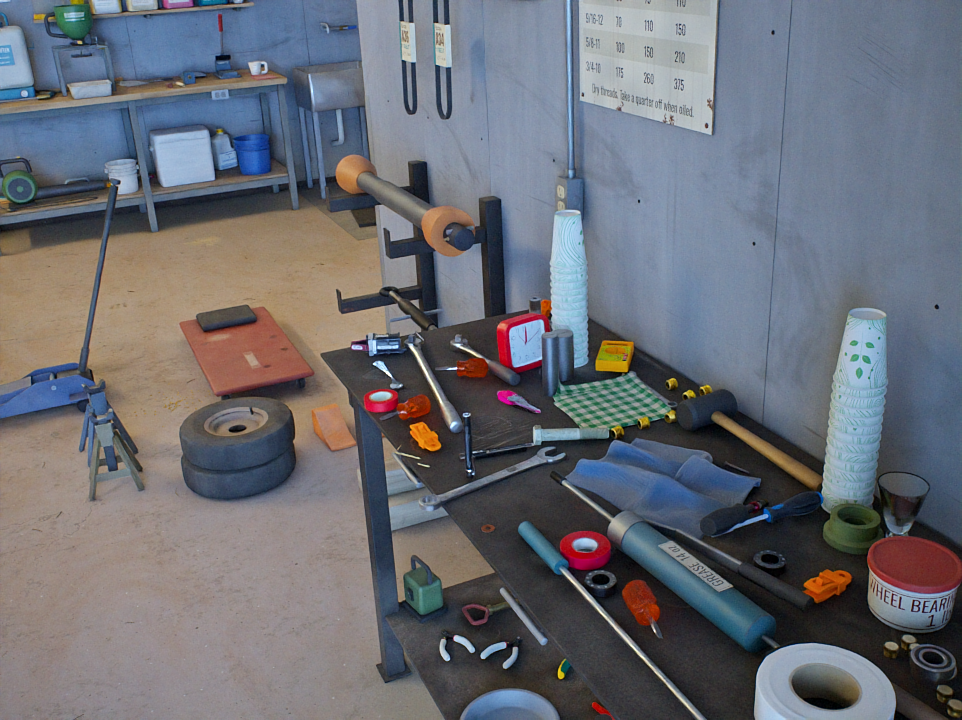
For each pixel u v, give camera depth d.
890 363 1.604
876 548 1.394
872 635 1.352
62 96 6.373
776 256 1.804
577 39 2.278
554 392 2.065
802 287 1.757
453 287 3.331
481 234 2.854
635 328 2.308
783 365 1.849
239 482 3.464
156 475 3.683
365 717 2.509
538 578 1.503
